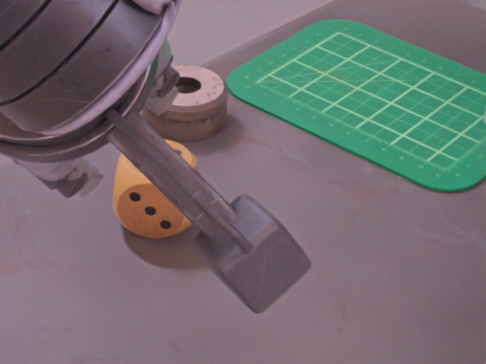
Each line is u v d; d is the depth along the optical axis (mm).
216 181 710
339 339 603
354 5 892
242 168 721
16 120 259
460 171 720
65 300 622
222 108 744
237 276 366
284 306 622
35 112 252
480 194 705
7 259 647
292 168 722
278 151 736
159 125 740
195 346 597
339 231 674
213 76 758
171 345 597
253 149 737
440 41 852
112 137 377
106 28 243
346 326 611
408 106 777
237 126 757
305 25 865
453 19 879
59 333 601
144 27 246
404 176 715
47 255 651
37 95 247
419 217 686
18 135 366
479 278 643
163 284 634
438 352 596
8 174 709
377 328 610
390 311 621
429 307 624
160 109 514
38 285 630
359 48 836
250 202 378
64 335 600
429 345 601
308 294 630
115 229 671
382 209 692
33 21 238
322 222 680
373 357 593
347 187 708
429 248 664
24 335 599
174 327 607
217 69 812
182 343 598
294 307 622
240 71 806
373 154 732
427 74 810
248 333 605
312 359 591
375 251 661
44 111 251
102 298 624
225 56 827
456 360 592
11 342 595
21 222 673
